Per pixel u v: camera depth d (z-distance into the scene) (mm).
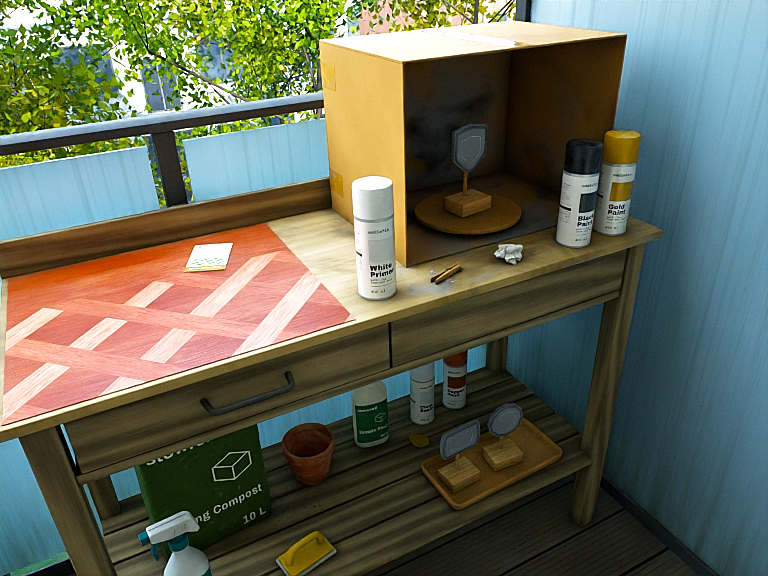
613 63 1177
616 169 1150
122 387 835
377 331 1020
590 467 1531
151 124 1186
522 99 1435
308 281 1085
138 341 934
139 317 997
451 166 1488
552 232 1236
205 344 921
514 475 1471
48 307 1036
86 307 1031
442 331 1094
